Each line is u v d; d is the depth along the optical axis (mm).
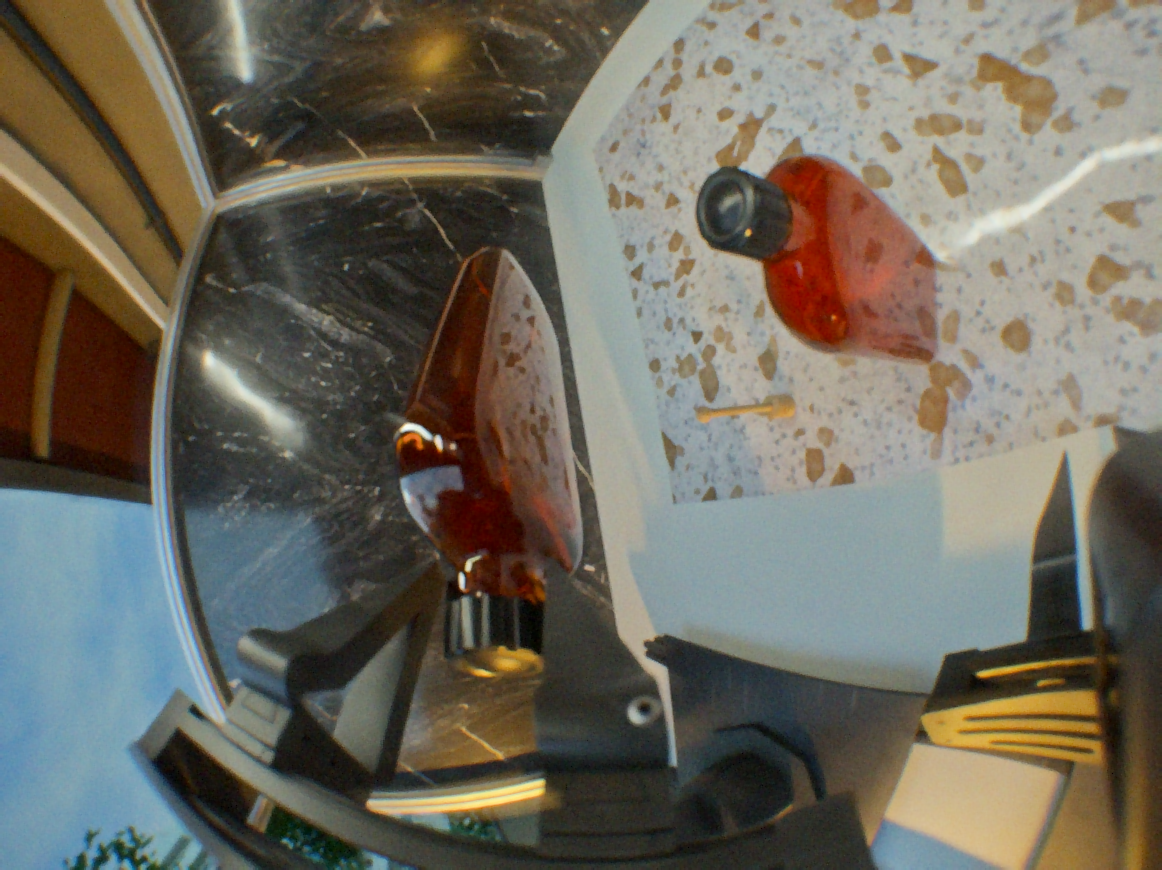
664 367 507
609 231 586
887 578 241
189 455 445
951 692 54
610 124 527
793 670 328
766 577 374
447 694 558
